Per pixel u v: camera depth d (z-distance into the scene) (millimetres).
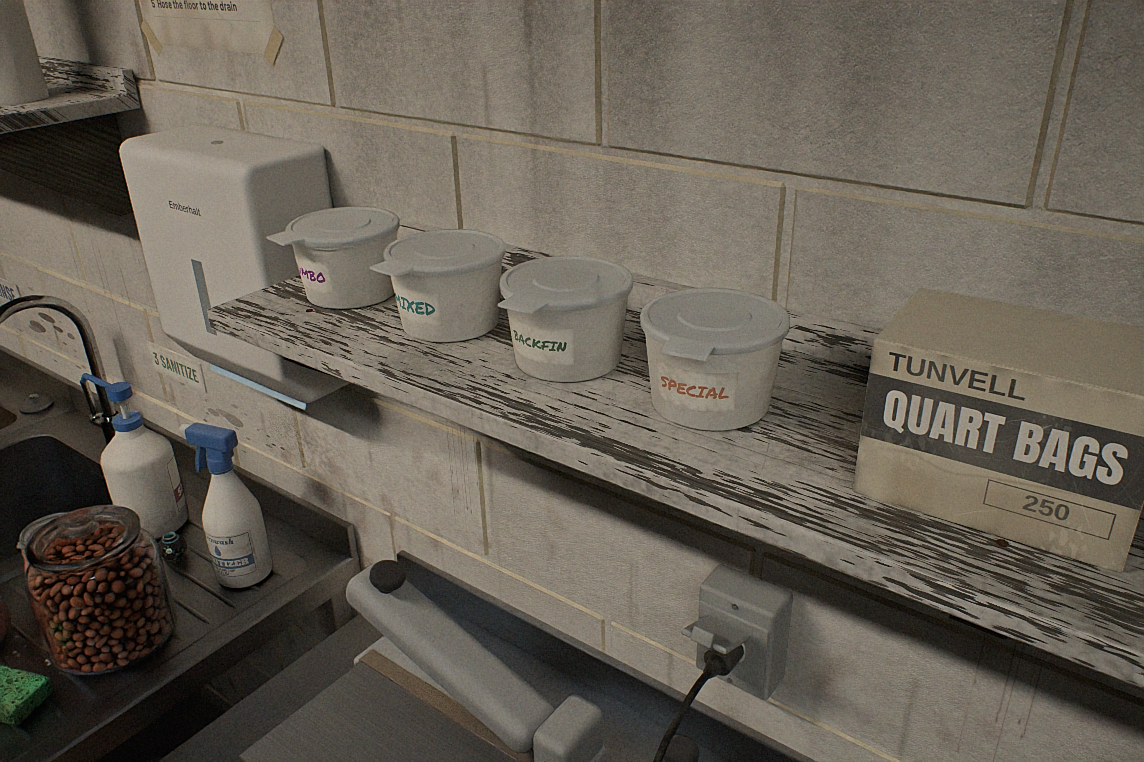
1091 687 831
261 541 1460
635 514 1103
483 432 788
